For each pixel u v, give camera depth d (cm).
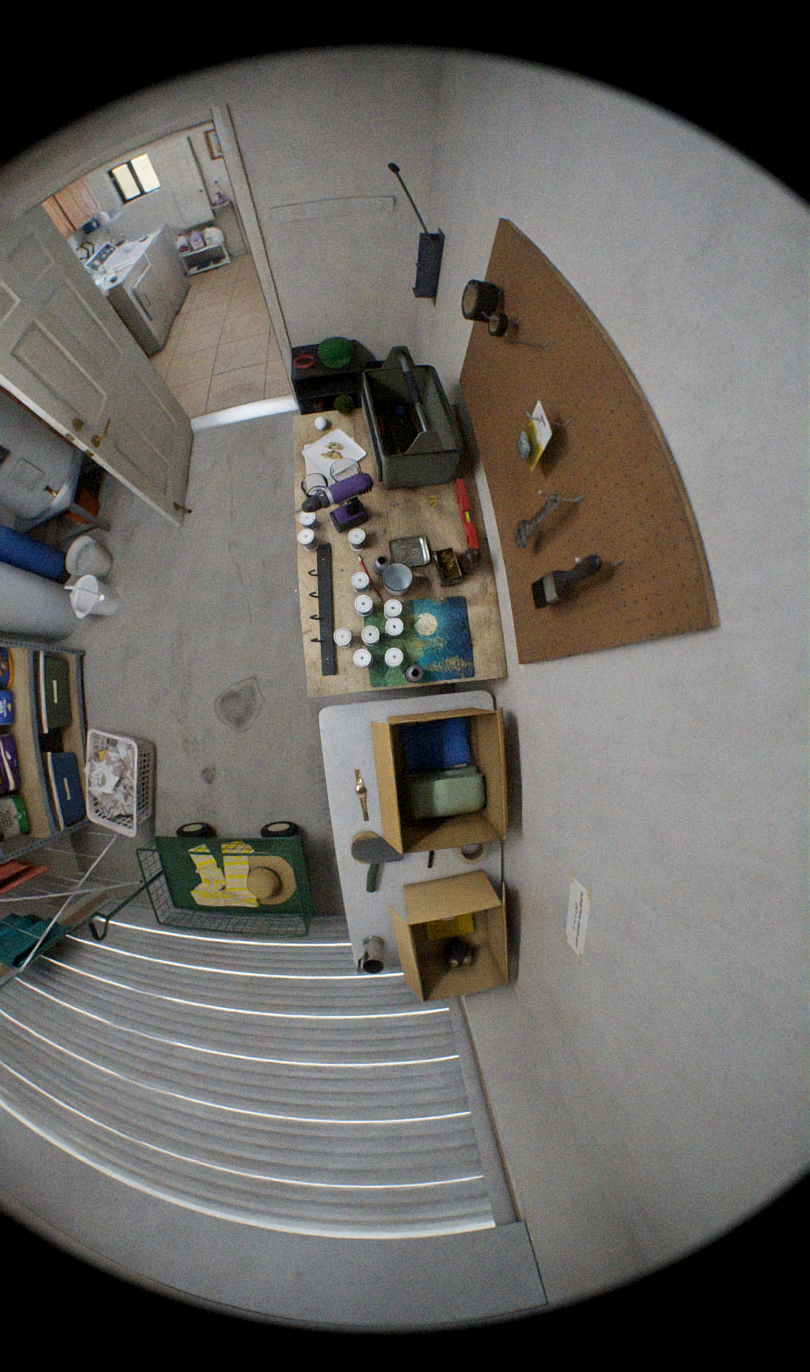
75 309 59.2
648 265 15.7
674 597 35.3
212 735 196.9
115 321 89.0
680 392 24.6
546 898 85.1
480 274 55.7
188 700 197.1
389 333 140.8
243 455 198.4
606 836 58.1
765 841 22.8
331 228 68.8
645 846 45.9
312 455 110.3
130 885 196.0
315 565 110.4
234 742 196.9
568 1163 27.1
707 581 30.2
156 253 124.3
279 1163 41.6
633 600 43.9
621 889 51.3
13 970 89.7
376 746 107.9
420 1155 46.3
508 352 57.9
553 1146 34.5
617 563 45.3
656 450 31.0
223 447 198.5
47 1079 41.8
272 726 196.9
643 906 44.0
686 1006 27.1
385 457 91.2
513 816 113.9
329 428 110.9
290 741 196.9
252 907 169.1
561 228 22.6
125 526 198.1
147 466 150.6
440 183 40.0
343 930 181.2
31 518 149.9
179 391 199.1
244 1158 41.1
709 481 26.4
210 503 198.1
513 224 30.9
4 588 125.9
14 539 137.6
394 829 100.0
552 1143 35.6
